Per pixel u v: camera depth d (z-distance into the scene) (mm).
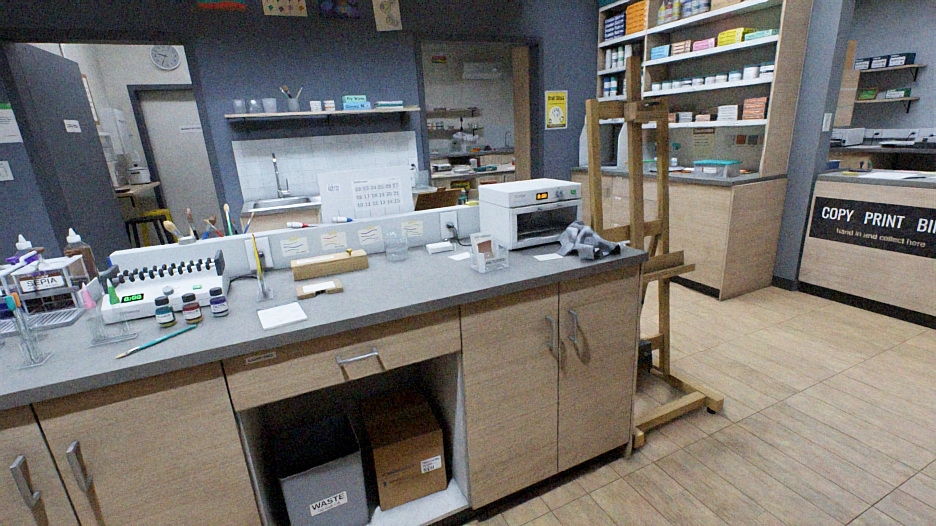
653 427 1972
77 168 3340
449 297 1227
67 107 3349
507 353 1384
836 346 2550
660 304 2133
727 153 3617
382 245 1716
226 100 3175
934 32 4616
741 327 2842
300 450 1490
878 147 4853
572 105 4436
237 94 3195
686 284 3565
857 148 4896
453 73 8465
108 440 964
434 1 3621
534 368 1448
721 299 3253
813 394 2133
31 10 2641
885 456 1730
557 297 1415
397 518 1454
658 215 2051
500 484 1513
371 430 1499
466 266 1484
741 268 3265
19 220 2852
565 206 1669
